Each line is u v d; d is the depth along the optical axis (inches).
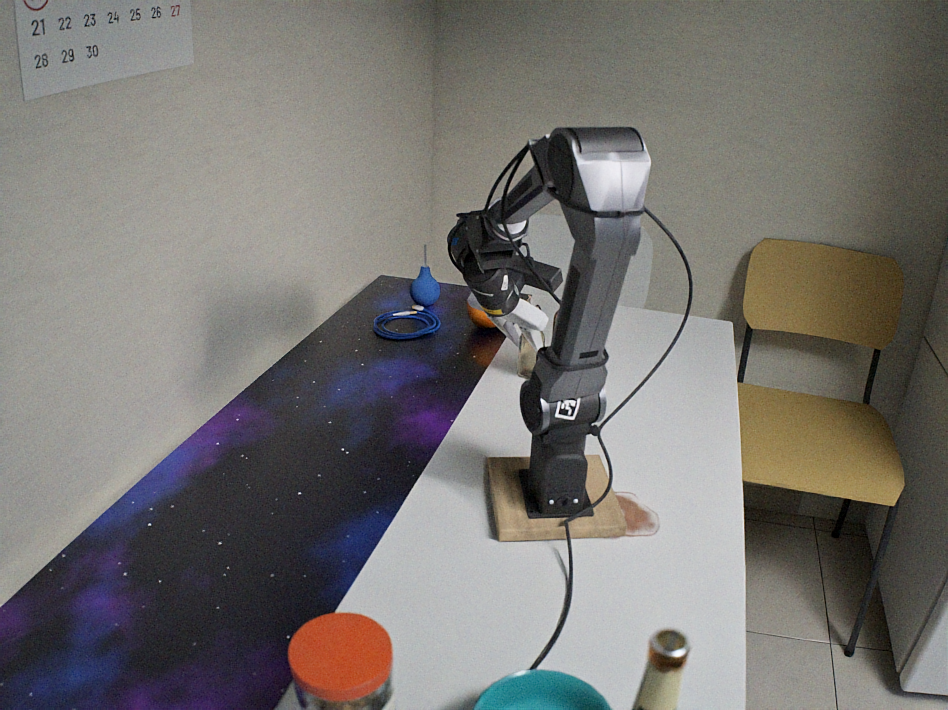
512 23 67.86
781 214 67.98
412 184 71.13
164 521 32.85
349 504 34.85
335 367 47.59
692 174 68.99
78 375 32.15
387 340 51.52
